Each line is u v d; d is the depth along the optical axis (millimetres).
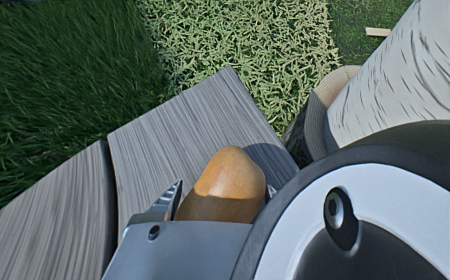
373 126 278
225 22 1089
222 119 298
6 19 974
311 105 461
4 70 859
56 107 815
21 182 726
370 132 285
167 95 809
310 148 414
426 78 203
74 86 827
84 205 254
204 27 1074
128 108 784
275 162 269
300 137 444
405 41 229
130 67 837
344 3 1149
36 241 250
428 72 201
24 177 683
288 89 869
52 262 243
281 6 1141
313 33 1052
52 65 879
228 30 1064
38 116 752
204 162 270
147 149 278
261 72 948
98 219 249
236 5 1096
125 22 1051
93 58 954
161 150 277
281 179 259
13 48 863
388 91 249
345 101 355
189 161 270
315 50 969
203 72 914
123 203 252
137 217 182
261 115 300
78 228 248
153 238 159
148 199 252
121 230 243
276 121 796
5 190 697
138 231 165
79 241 245
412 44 217
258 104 842
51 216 255
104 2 1051
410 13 239
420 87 210
